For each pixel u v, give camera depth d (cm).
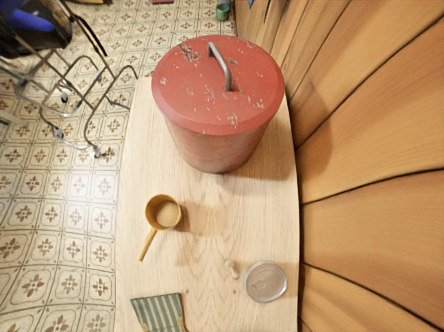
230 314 36.0
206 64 26.6
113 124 137.8
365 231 21.8
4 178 126.2
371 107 21.0
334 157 30.7
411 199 16.4
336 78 28.0
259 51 27.8
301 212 44.1
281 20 50.3
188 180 43.5
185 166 44.3
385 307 19.1
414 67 16.7
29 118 140.3
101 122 138.4
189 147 31.8
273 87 25.9
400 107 17.5
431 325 16.5
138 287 37.2
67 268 110.2
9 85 148.7
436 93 15.3
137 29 167.3
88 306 104.4
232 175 43.9
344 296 24.5
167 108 25.0
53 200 122.2
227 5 159.0
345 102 26.4
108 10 176.1
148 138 46.0
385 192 19.0
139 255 34.3
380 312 19.6
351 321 23.3
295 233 40.6
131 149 45.3
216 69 26.3
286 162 44.8
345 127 27.0
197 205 42.2
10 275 109.3
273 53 61.6
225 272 38.5
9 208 120.3
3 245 113.9
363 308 21.5
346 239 25.7
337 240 28.1
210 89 25.4
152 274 38.2
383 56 19.4
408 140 16.7
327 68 30.3
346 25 24.8
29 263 110.8
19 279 108.6
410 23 17.7
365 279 21.2
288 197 42.7
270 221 41.3
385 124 19.1
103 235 117.1
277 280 34.9
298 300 39.3
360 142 23.5
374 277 20.0
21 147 133.2
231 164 38.2
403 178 17.1
